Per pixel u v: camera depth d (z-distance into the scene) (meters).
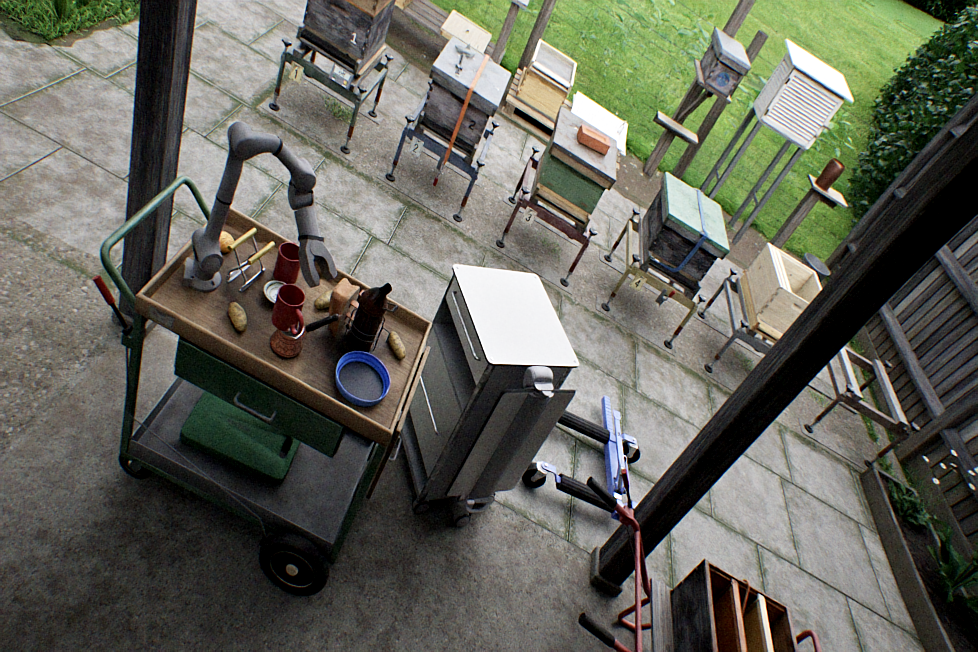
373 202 4.145
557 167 4.166
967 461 4.587
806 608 3.562
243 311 2.008
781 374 2.262
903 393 5.334
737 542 3.647
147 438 2.300
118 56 3.934
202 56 4.326
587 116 6.026
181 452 2.321
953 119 6.048
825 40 17.864
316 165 4.125
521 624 2.725
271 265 2.228
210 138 3.829
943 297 5.360
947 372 5.034
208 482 2.237
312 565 2.267
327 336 2.135
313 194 2.045
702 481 2.582
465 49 4.259
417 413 2.810
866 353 5.891
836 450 4.738
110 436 2.467
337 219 3.876
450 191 4.649
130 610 2.143
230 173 1.847
